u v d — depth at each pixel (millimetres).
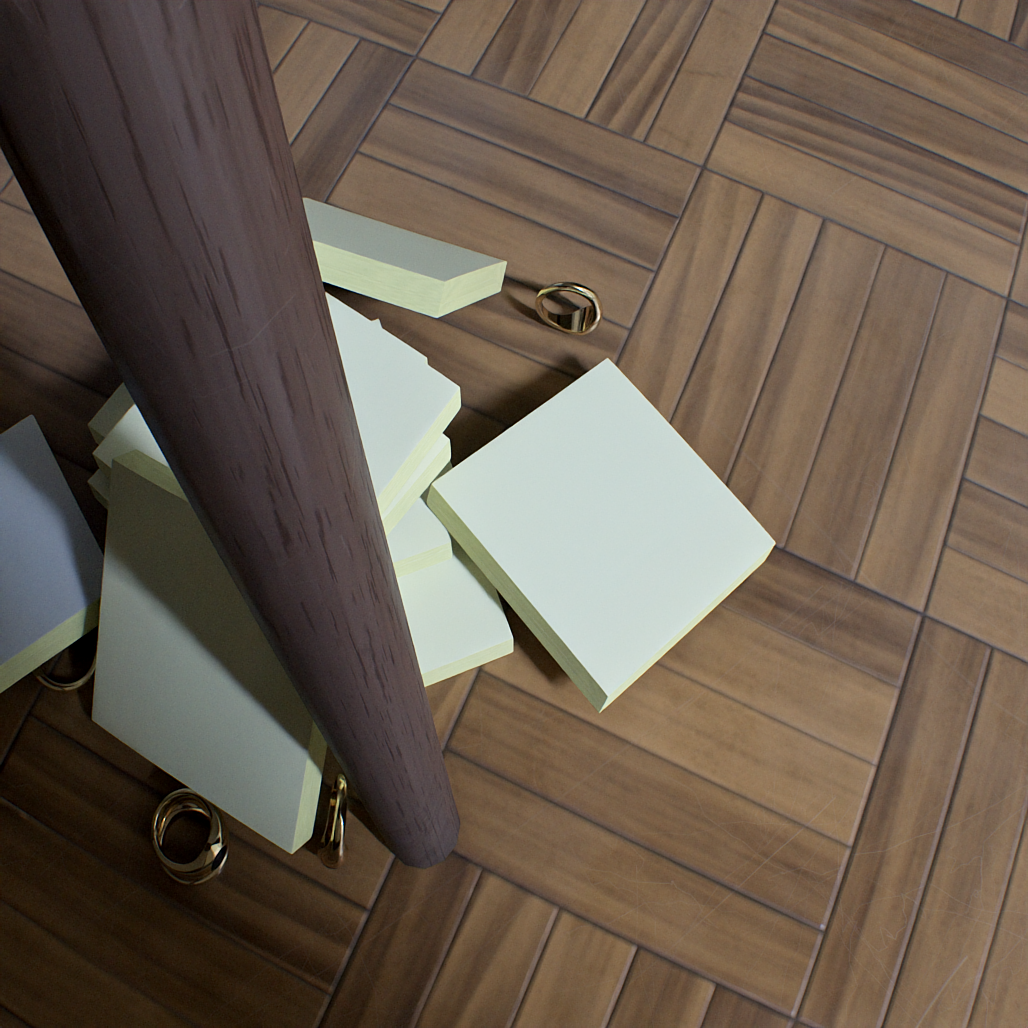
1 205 464
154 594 347
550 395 428
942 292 447
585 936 353
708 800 370
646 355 435
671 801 370
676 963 350
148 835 364
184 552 338
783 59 495
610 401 408
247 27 125
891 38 502
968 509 410
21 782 370
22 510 392
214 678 344
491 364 433
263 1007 344
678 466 400
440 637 380
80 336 438
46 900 355
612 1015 344
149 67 114
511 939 353
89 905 355
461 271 393
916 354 436
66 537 385
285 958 350
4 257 453
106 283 138
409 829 326
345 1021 342
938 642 390
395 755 279
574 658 360
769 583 399
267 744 340
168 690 353
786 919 355
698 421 424
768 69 492
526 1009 344
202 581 337
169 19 112
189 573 339
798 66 493
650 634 369
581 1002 345
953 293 447
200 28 116
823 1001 345
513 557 371
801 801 369
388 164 470
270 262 146
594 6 506
